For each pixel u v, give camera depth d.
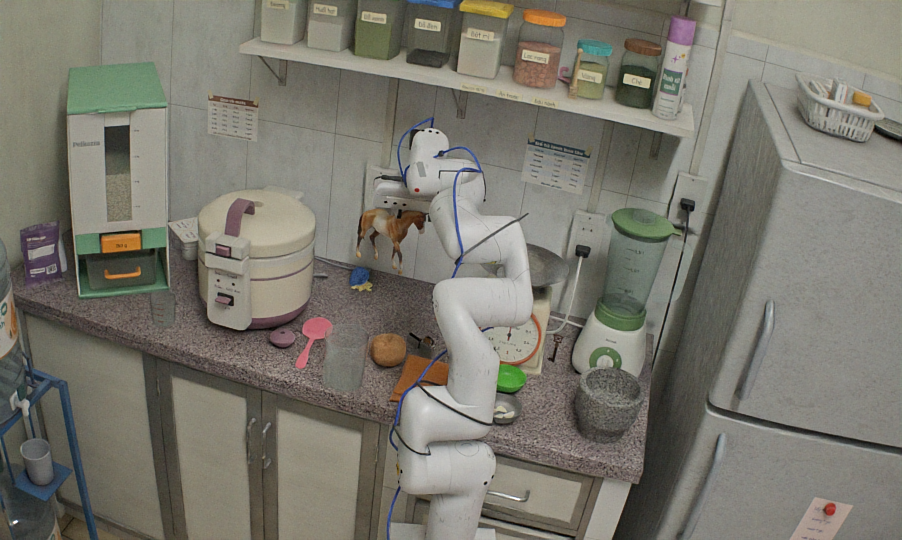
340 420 1.833
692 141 1.916
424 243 2.211
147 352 1.871
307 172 2.206
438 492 1.450
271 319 1.906
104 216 1.877
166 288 2.037
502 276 1.933
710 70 1.833
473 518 1.500
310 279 1.971
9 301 1.569
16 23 1.792
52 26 1.948
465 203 1.515
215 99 2.180
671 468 1.686
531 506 1.807
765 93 1.668
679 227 2.016
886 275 1.250
